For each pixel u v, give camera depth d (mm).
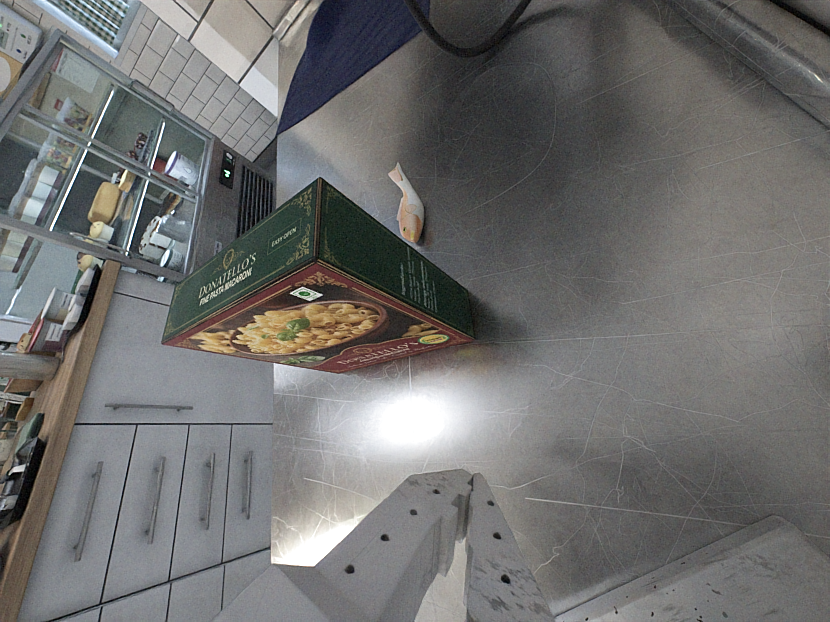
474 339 200
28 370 985
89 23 1914
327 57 474
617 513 139
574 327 170
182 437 1076
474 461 181
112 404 936
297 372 303
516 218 209
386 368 239
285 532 254
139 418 1004
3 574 691
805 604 95
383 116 340
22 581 695
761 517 115
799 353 121
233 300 129
